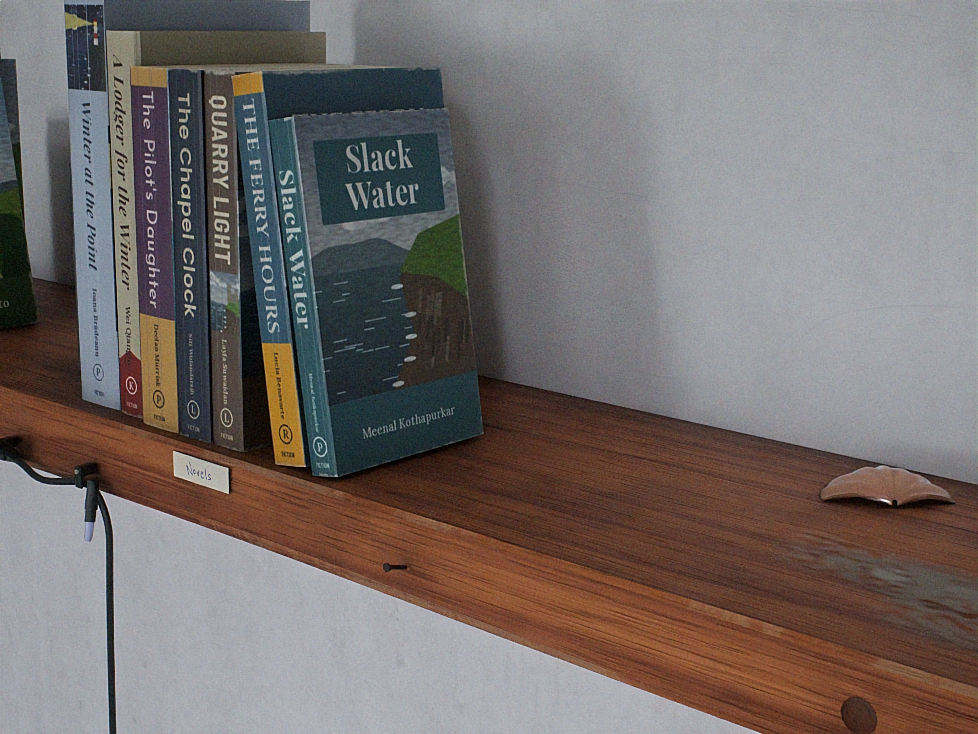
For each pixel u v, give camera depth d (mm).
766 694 592
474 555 685
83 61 851
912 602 611
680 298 871
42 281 1291
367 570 734
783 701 587
